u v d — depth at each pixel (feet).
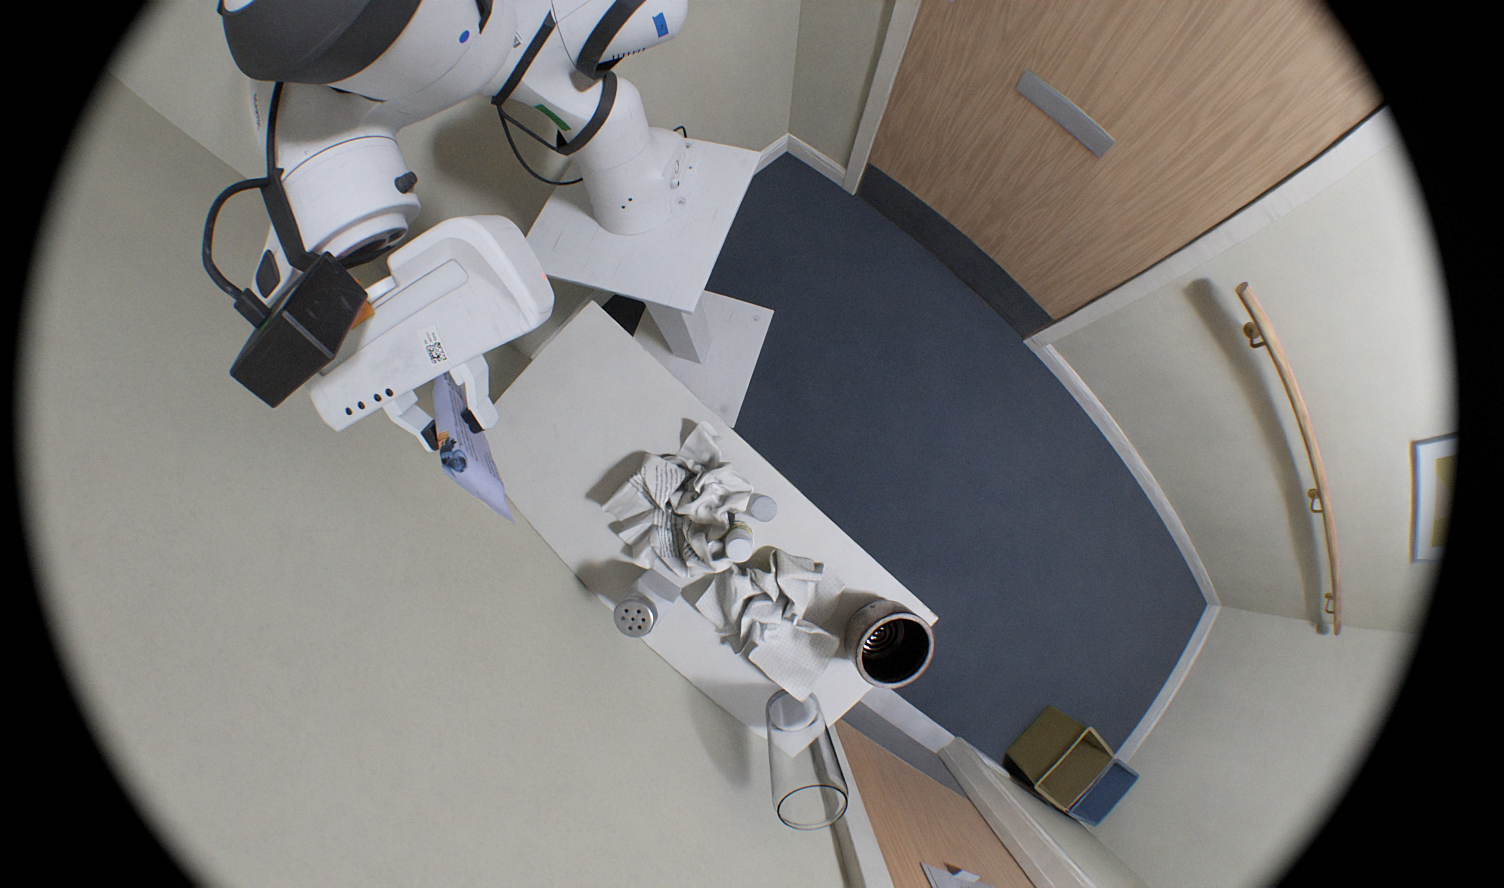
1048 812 2.540
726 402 4.420
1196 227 1.656
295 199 0.358
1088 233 2.672
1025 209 3.086
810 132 4.464
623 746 0.801
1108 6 1.005
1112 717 3.465
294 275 0.461
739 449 1.490
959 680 3.819
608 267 1.907
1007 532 4.108
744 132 4.114
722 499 1.341
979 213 3.600
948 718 3.730
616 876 0.413
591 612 1.291
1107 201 2.271
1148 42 0.986
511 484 1.490
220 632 0.220
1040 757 3.013
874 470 4.292
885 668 1.224
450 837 0.295
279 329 0.302
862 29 2.663
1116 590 3.864
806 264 4.719
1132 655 3.642
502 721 0.609
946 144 3.201
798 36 3.186
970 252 4.152
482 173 2.203
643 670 1.206
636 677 1.138
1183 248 1.869
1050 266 3.340
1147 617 3.730
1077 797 2.551
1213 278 1.768
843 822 0.939
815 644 1.308
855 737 2.684
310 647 0.370
